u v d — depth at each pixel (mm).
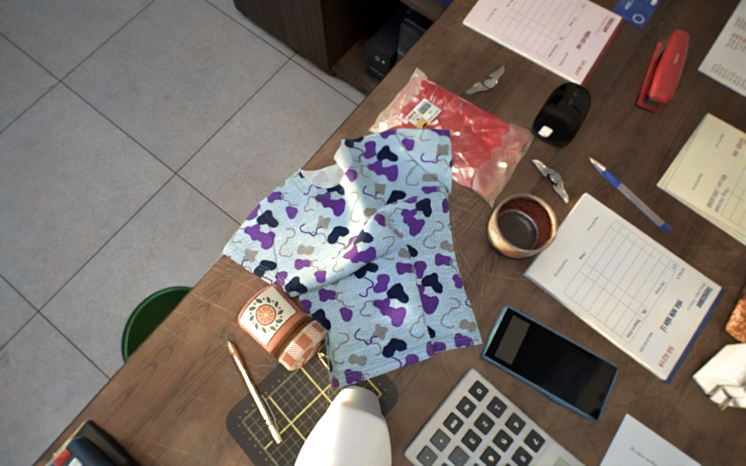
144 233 1316
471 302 514
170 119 1429
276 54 1505
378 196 544
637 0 643
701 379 477
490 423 461
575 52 610
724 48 620
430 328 502
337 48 1361
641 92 591
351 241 525
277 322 440
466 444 456
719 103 595
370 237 498
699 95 598
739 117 589
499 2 634
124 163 1382
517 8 631
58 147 1397
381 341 497
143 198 1348
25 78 1470
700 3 644
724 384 449
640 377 491
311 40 1327
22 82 1465
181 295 1041
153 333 502
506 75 605
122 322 1240
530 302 515
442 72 606
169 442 469
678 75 559
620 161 569
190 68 1486
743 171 562
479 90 592
